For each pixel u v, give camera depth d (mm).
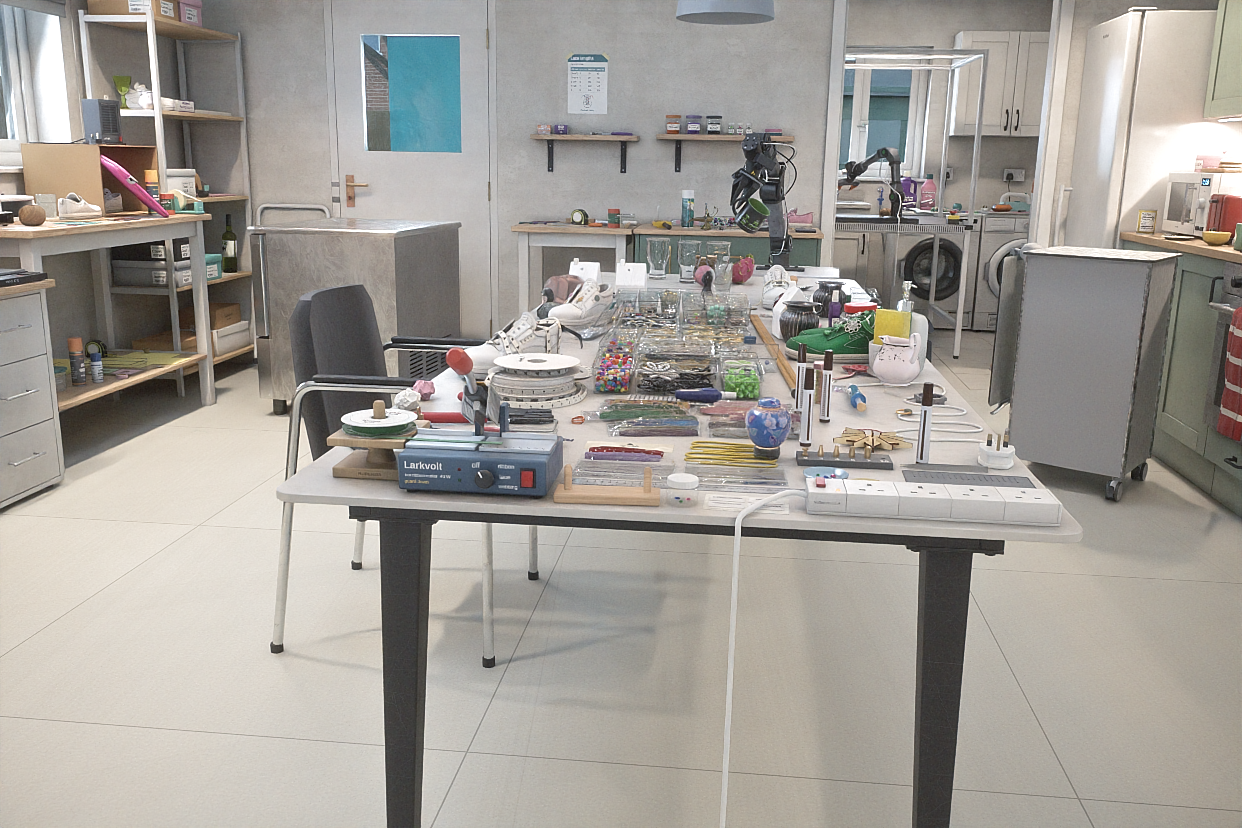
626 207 5674
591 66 5525
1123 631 2775
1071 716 2339
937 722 1421
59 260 4832
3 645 2581
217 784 2029
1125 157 4753
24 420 3603
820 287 2941
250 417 4854
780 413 1497
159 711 2290
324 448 2496
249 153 5828
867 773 2106
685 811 1972
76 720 2247
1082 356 3848
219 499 3697
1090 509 3764
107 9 4877
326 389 2398
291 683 2421
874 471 1479
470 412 1371
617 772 2093
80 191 4487
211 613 2781
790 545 3355
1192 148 4703
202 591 2920
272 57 5694
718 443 1608
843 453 1530
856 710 2348
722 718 2304
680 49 5459
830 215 5555
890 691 2436
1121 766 2147
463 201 5761
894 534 1262
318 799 1988
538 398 1842
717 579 3070
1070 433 3921
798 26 5372
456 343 2902
